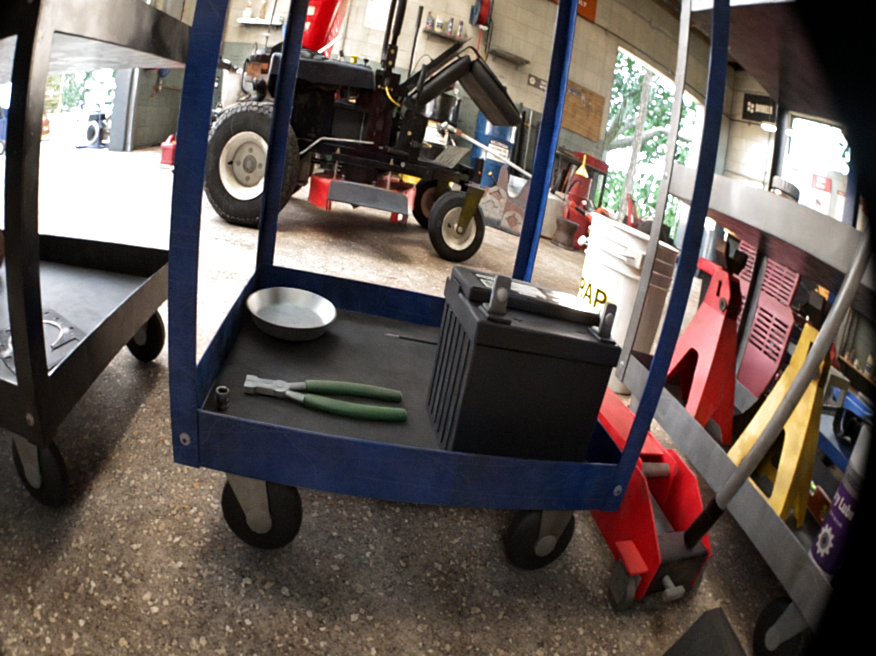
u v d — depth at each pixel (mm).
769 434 368
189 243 330
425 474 426
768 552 401
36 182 274
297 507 470
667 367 421
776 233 451
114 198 1850
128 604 356
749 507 459
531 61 5508
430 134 5119
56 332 501
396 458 417
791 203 416
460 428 468
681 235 6632
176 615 372
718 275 675
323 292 813
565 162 6020
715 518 441
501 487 443
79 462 487
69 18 257
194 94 293
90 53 394
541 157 777
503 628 461
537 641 448
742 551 607
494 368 451
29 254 281
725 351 660
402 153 1881
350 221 2298
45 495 385
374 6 5088
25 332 290
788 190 464
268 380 541
